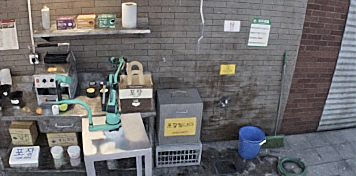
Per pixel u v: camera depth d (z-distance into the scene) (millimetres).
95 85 2778
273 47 3091
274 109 3491
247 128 3395
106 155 1950
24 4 2458
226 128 3504
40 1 2477
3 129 3033
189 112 2886
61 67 2434
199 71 3090
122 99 2414
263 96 3373
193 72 3085
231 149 3453
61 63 2503
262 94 3357
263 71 3213
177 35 2867
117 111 2092
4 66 2699
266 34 3005
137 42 2835
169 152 3354
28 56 2702
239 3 2804
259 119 3524
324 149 3489
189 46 2941
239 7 2824
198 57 3013
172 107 2828
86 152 1939
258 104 3415
